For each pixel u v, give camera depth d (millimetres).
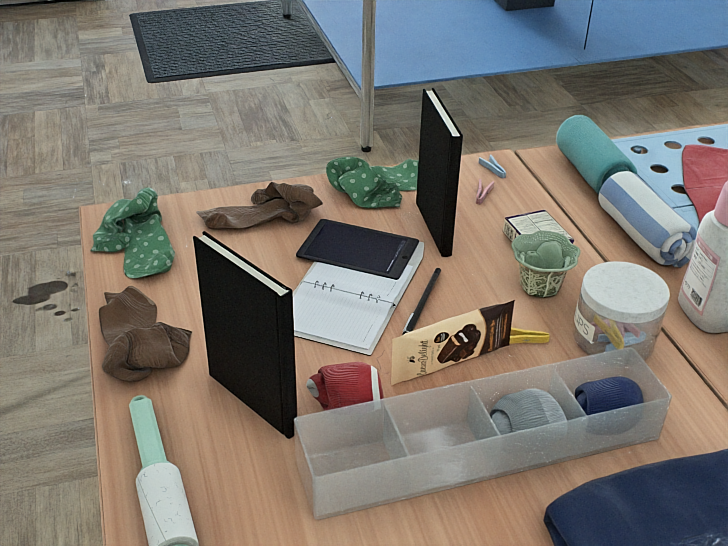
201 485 1011
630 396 1054
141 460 999
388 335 1216
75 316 2440
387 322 1233
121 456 1042
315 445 1060
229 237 1391
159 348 1140
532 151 1615
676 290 1303
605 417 1046
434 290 1294
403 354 1114
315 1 3662
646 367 1174
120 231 1363
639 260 1359
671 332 1229
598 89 3581
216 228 1397
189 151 3149
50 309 2461
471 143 3222
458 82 3613
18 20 4049
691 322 1246
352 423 1088
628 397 1052
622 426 1053
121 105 3414
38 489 1977
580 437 1076
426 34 3412
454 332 1123
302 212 1407
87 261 1337
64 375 2260
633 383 1072
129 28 3995
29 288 2532
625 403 1047
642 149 1626
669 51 3321
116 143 3186
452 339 1128
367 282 1298
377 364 1171
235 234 1398
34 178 2993
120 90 3513
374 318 1235
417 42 3352
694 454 1057
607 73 3699
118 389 1128
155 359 1124
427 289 1279
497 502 998
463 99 3495
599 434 1069
